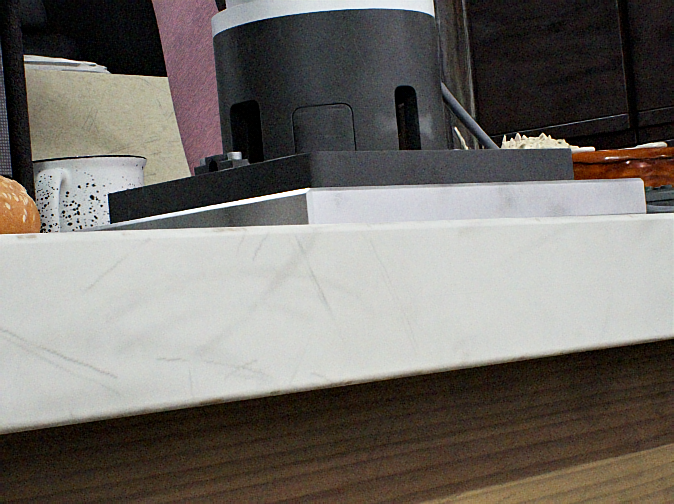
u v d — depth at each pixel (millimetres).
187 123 1075
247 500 572
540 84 1343
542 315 607
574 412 724
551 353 610
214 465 562
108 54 1454
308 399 599
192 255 479
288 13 679
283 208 606
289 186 633
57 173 998
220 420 566
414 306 552
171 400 468
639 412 763
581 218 633
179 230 478
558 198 676
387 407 631
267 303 500
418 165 655
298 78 678
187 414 555
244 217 623
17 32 908
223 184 664
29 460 505
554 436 711
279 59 680
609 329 639
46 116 1259
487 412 677
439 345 560
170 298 471
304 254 515
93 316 450
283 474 586
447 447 656
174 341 471
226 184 663
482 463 672
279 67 680
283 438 588
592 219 638
